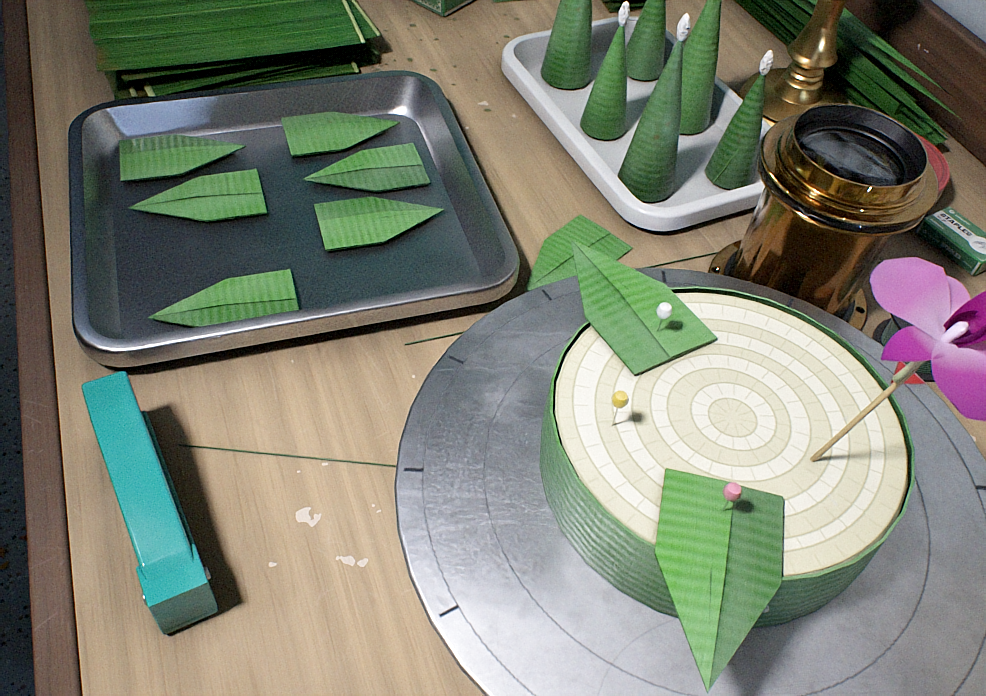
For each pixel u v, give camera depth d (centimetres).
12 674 122.8
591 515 35.2
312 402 50.2
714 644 30.9
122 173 60.9
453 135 63.2
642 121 60.1
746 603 32.0
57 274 55.3
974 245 60.9
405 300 52.5
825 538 34.4
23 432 47.8
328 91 66.6
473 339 45.4
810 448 37.1
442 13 77.8
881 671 35.5
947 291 30.0
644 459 36.2
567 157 66.6
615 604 36.5
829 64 67.6
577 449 36.3
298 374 51.5
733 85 74.3
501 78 72.8
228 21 70.4
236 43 68.2
